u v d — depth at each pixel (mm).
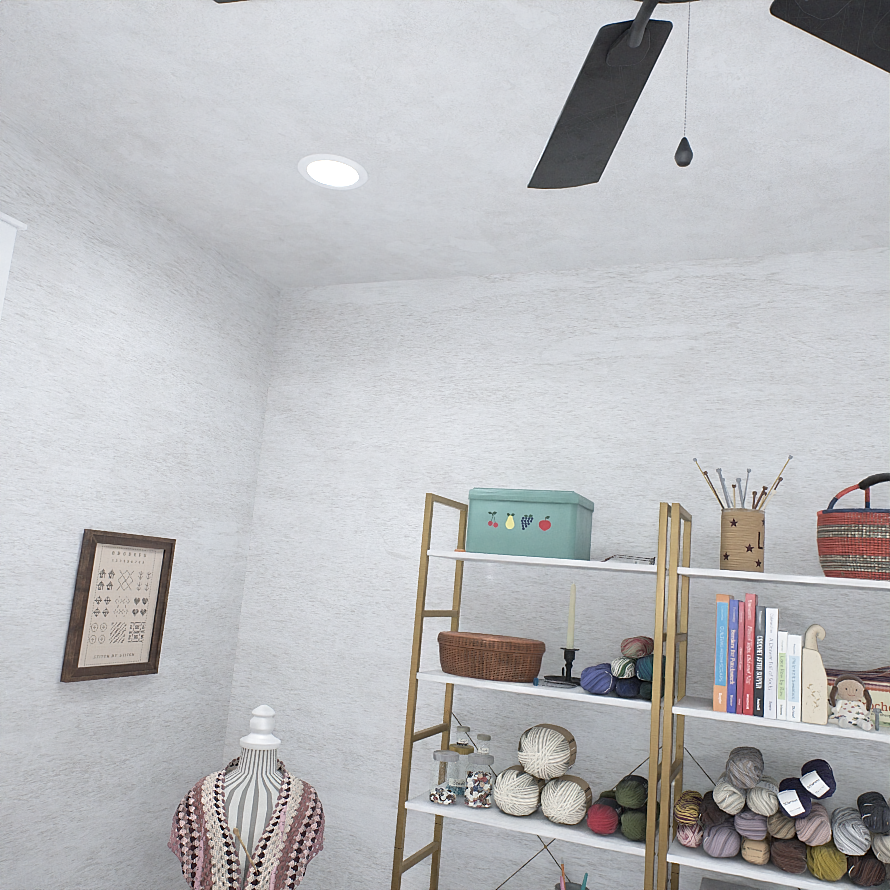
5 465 2062
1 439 2050
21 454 2104
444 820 2544
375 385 2924
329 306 3061
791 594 2297
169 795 2628
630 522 2500
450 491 2741
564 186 1518
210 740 2811
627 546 2490
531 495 2281
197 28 1658
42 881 2182
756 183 2079
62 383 2220
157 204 2501
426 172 2165
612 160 2027
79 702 2288
